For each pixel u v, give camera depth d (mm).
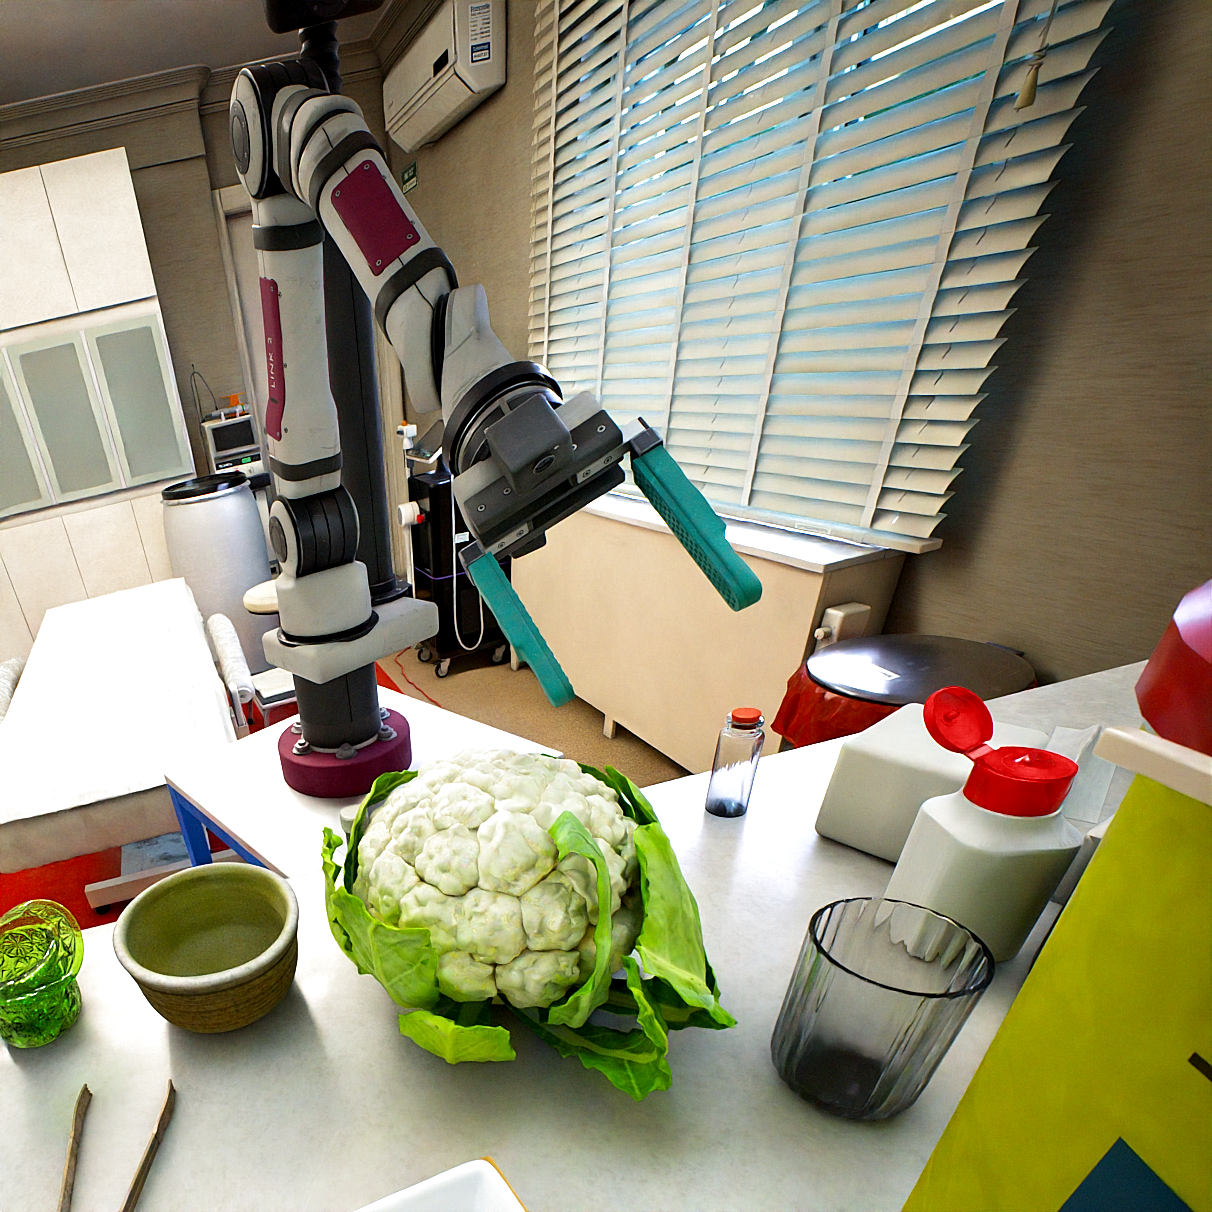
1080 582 1284
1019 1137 189
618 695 2469
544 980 358
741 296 1753
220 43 3058
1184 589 1153
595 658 2554
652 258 2001
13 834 1492
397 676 3441
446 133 3040
